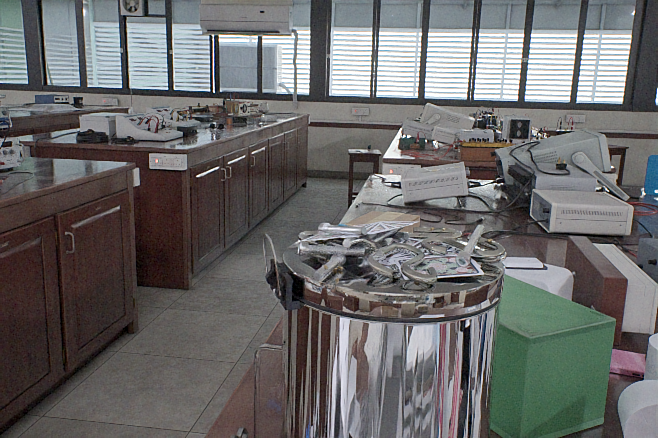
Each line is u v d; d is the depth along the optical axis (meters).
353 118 8.256
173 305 3.715
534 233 1.909
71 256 2.648
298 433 0.567
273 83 8.639
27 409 2.532
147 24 9.543
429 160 3.606
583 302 1.225
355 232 0.568
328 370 0.528
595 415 0.853
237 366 2.966
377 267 0.515
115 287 3.042
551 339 0.782
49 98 7.420
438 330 0.505
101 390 2.719
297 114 7.362
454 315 0.507
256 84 8.679
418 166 3.578
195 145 3.977
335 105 8.258
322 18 8.043
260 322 3.495
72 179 2.636
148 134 4.140
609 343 0.836
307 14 9.185
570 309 0.861
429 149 4.121
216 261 4.599
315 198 7.052
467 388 0.533
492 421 0.837
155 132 4.152
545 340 0.777
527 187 2.250
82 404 2.604
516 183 2.396
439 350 0.510
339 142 8.351
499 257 0.556
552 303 0.882
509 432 0.809
